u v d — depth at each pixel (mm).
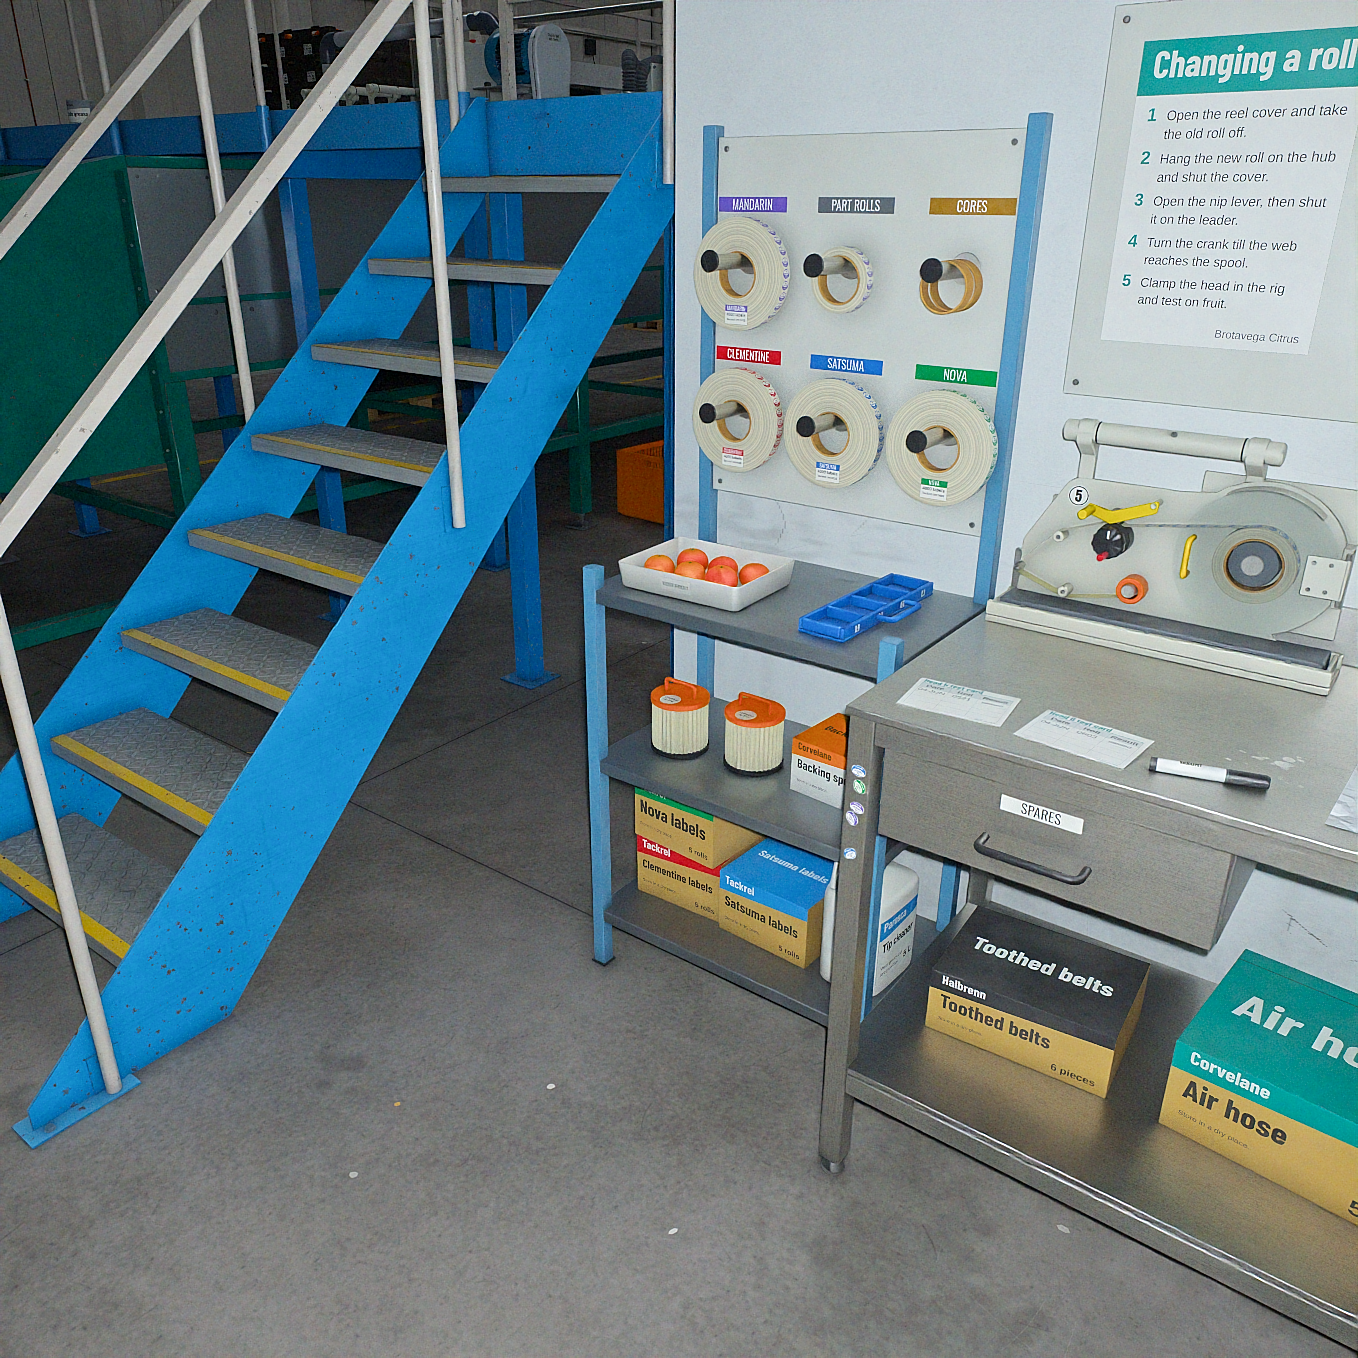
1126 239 1730
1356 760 1428
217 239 1833
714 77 2078
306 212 3858
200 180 3664
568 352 2605
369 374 3014
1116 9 1642
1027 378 1905
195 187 3657
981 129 1785
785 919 2195
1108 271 1760
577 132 2954
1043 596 1883
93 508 5488
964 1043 1868
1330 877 1261
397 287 3019
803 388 2072
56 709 2550
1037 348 1879
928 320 1934
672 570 2121
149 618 2677
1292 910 1916
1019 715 1548
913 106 1877
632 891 2447
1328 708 1574
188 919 2144
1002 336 1866
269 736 2192
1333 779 1381
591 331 2650
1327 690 1607
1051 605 1842
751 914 2253
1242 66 1572
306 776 2289
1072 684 1648
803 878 2247
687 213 2204
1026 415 1925
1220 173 1628
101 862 2440
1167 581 1765
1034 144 1736
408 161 4138
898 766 1592
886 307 1973
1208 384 1725
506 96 4312
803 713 2419
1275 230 1609
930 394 1927
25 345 3362
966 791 1537
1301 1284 1456
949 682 1653
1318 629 1662
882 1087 1781
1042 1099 1752
